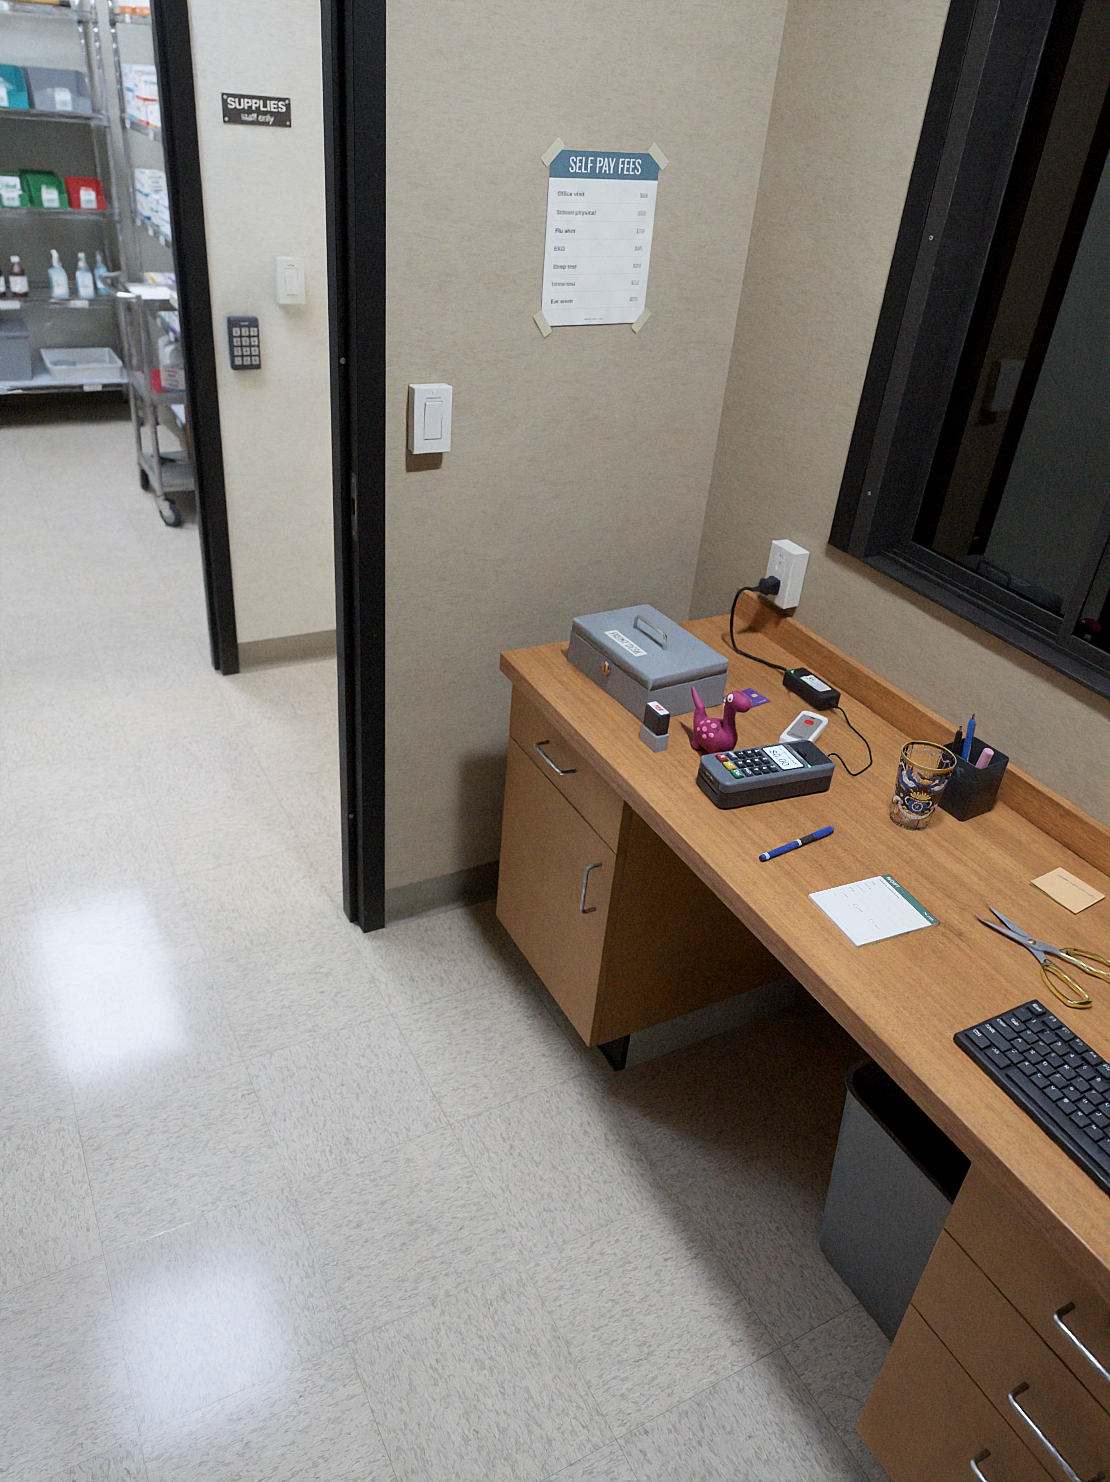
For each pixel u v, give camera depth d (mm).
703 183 1947
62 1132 1944
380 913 2441
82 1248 1764
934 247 1669
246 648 3379
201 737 3075
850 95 1773
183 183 2664
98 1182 1867
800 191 1910
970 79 1560
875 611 1939
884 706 1934
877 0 1691
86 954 2320
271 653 3429
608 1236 1864
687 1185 1964
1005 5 1506
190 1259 1764
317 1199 1876
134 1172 1889
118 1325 1664
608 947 1960
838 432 1938
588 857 1937
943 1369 1338
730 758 1688
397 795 2310
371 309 1763
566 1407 1620
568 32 1707
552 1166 1973
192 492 4706
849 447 1921
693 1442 1594
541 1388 1640
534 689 1935
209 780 2901
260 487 3149
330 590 3422
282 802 2846
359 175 1654
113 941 2360
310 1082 2086
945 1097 1212
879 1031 1289
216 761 2980
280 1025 2200
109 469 4859
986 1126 1182
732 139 1931
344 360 1829
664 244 1969
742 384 2144
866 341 1840
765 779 1653
